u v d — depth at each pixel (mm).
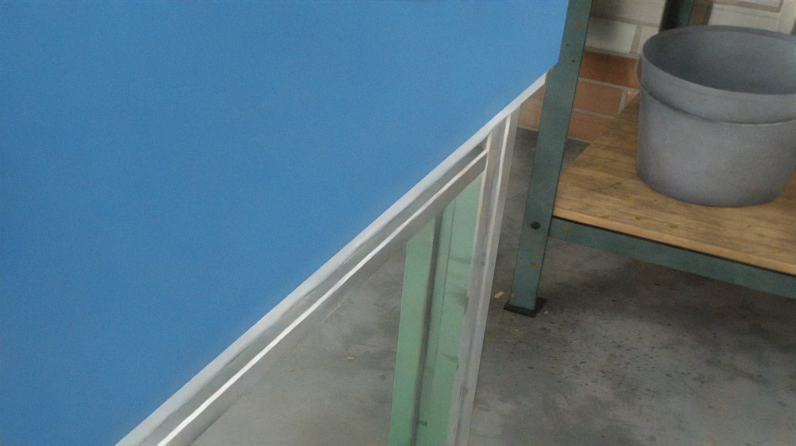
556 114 1628
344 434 1612
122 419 437
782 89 1795
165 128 391
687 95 1624
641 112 1743
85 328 393
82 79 344
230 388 548
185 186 416
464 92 627
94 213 374
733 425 1642
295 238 510
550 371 1739
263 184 466
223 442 1593
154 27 365
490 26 625
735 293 1924
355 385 1703
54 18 324
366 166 549
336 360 1752
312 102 477
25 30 315
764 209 1734
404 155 586
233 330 490
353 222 560
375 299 1891
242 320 494
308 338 1798
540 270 1799
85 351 398
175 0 370
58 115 340
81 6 332
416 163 604
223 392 543
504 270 1971
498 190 806
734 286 1942
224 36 402
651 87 1681
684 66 1819
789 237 1667
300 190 497
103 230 381
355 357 1760
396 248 672
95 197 371
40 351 375
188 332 457
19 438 383
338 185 529
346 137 518
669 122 1675
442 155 633
